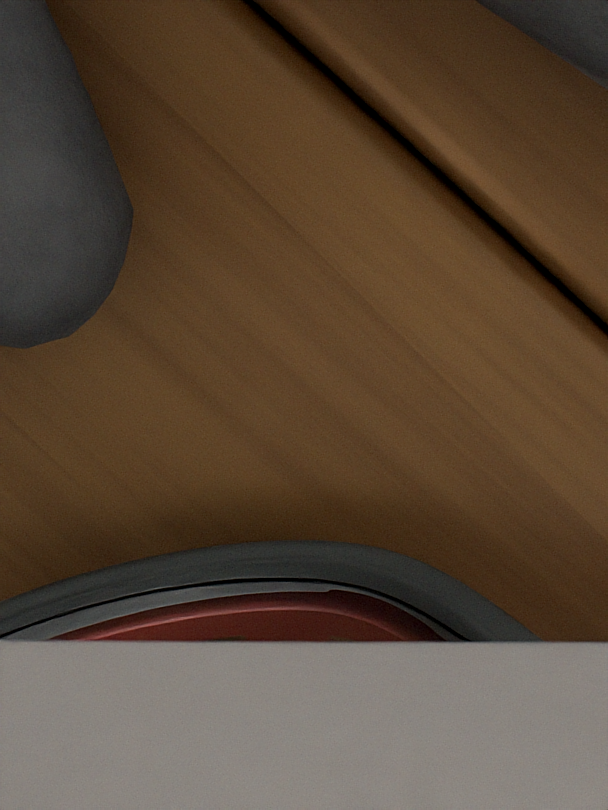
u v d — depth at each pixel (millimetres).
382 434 217
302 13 207
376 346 215
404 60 208
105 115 210
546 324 214
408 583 206
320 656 50
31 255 188
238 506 218
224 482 218
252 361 215
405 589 206
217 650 51
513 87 209
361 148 210
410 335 214
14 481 218
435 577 205
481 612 202
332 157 210
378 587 207
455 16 207
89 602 206
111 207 194
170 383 216
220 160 210
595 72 192
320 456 217
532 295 214
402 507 218
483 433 217
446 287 213
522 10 189
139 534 219
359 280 213
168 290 213
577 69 208
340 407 216
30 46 190
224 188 211
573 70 208
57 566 220
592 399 216
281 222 212
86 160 192
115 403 216
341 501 218
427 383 215
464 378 215
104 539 219
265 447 217
